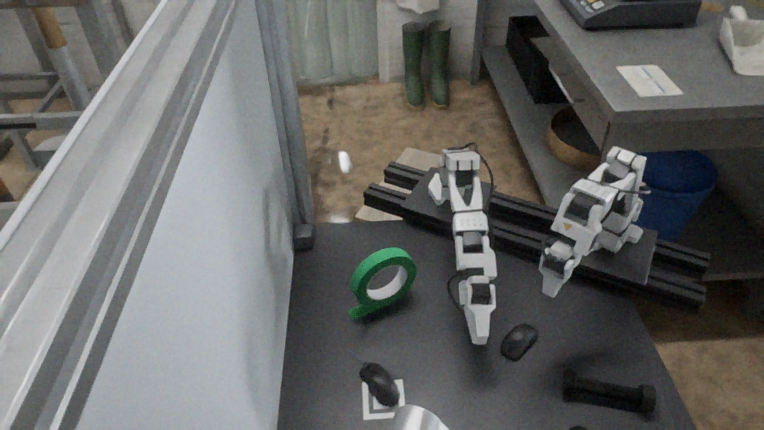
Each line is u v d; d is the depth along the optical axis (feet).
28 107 10.179
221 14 1.645
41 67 10.032
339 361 3.066
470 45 10.244
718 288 6.601
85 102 3.813
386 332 3.209
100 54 3.311
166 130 1.081
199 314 1.645
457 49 10.280
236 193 2.181
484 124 9.466
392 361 3.059
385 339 3.172
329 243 3.781
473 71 10.267
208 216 1.787
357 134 9.296
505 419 2.788
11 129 3.653
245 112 2.422
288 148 3.364
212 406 1.728
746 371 5.742
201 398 1.625
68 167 0.926
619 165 2.839
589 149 7.526
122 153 0.954
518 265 3.593
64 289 0.719
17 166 8.765
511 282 3.483
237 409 2.030
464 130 9.333
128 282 0.879
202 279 1.691
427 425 2.539
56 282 0.729
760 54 4.955
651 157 6.167
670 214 5.551
